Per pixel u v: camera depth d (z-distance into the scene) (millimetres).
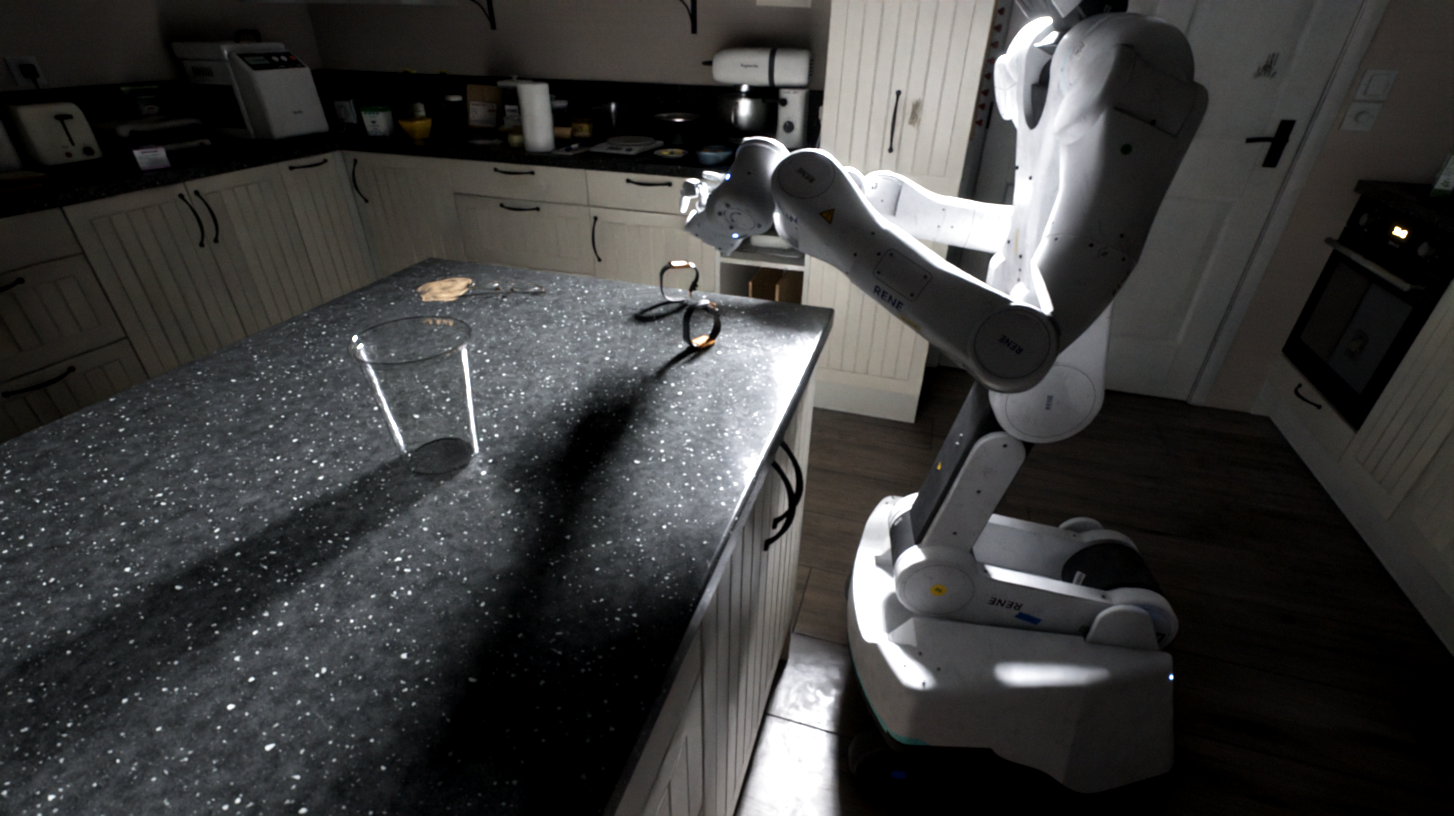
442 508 661
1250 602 1773
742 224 809
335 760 436
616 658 509
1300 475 2281
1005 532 1317
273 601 553
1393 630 1697
